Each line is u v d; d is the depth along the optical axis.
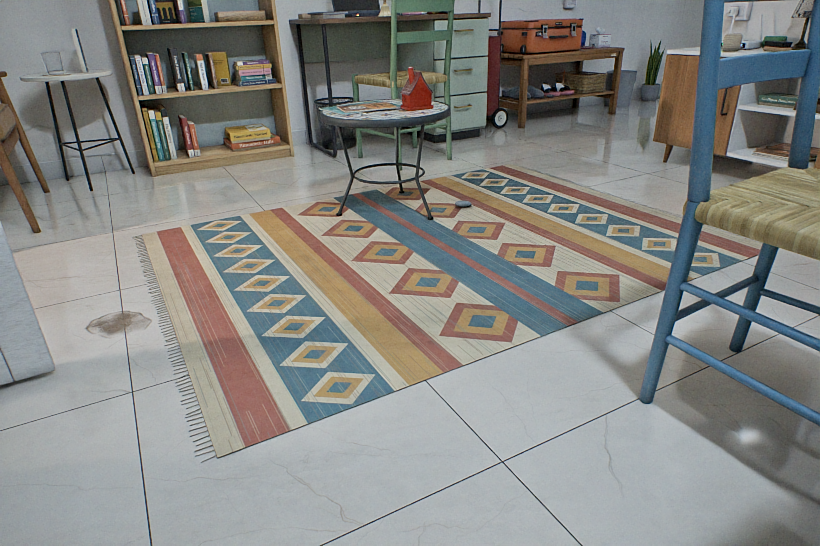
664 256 1.826
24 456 1.079
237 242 2.061
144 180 2.921
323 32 2.925
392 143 3.554
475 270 1.774
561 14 4.214
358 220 2.238
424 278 1.733
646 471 0.994
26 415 1.192
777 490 0.946
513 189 2.555
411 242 2.007
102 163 3.102
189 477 1.016
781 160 2.400
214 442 1.092
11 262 1.193
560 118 4.163
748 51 2.453
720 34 0.851
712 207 0.920
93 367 1.350
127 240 2.127
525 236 2.025
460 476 0.997
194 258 1.936
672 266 1.015
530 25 3.625
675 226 2.068
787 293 1.578
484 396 1.201
